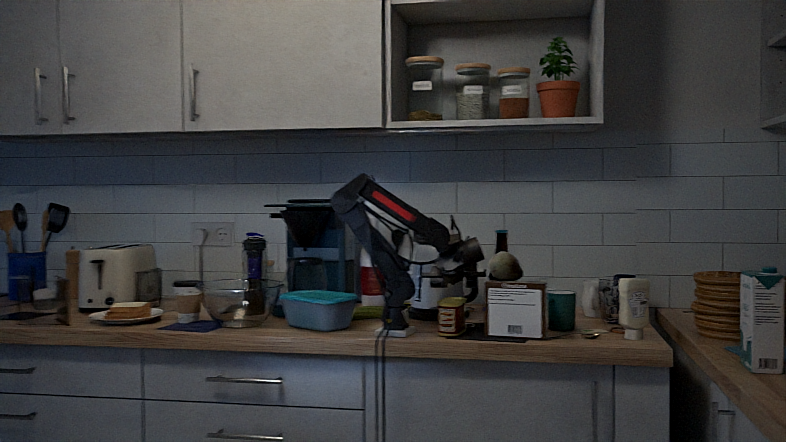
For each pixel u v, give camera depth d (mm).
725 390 1431
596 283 2079
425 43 2342
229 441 1907
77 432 1988
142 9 2183
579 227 2282
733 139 2199
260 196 2474
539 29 2275
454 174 2350
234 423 1903
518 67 2071
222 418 1909
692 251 2231
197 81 2158
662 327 2127
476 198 2339
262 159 2468
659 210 2244
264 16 2114
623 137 2249
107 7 2204
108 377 1966
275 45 2110
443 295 2041
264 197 2471
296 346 1823
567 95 2069
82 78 2227
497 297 1791
